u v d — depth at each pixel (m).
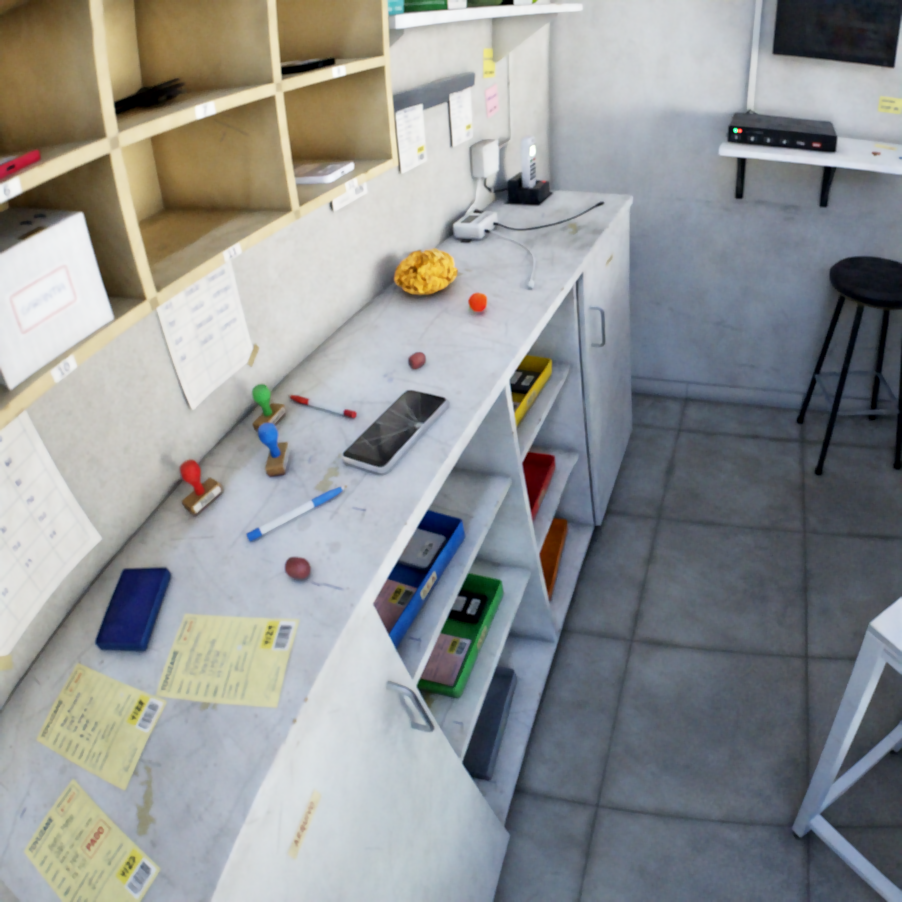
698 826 1.098
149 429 0.565
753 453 2.214
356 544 0.603
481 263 1.266
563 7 1.344
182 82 0.442
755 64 1.861
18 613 0.332
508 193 1.608
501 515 1.153
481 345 0.988
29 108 0.291
